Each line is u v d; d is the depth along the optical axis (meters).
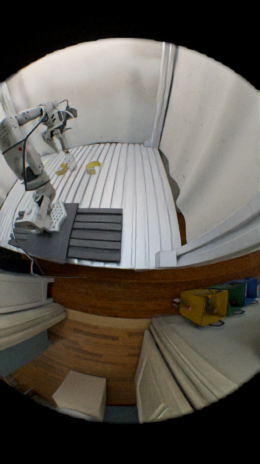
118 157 0.410
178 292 0.907
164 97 0.193
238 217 0.067
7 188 0.349
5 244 0.249
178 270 0.997
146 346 0.560
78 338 0.689
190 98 0.105
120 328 0.771
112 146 0.461
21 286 0.487
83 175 0.371
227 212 0.125
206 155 0.143
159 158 0.416
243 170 0.076
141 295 0.909
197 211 0.225
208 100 0.067
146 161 0.399
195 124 0.152
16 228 0.231
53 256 0.199
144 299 0.893
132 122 0.365
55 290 0.891
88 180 0.353
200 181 0.190
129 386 0.349
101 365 0.539
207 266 0.998
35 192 0.173
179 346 0.318
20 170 0.127
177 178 0.337
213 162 0.136
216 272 0.962
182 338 0.383
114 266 0.240
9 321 0.220
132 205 0.305
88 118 0.339
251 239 0.051
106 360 0.581
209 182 0.169
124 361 0.582
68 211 0.243
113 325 0.783
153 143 0.438
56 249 0.206
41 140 0.389
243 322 0.262
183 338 0.380
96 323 0.784
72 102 0.224
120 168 0.375
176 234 0.271
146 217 0.304
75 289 0.914
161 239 0.266
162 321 0.700
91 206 0.304
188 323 0.593
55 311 0.669
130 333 0.747
